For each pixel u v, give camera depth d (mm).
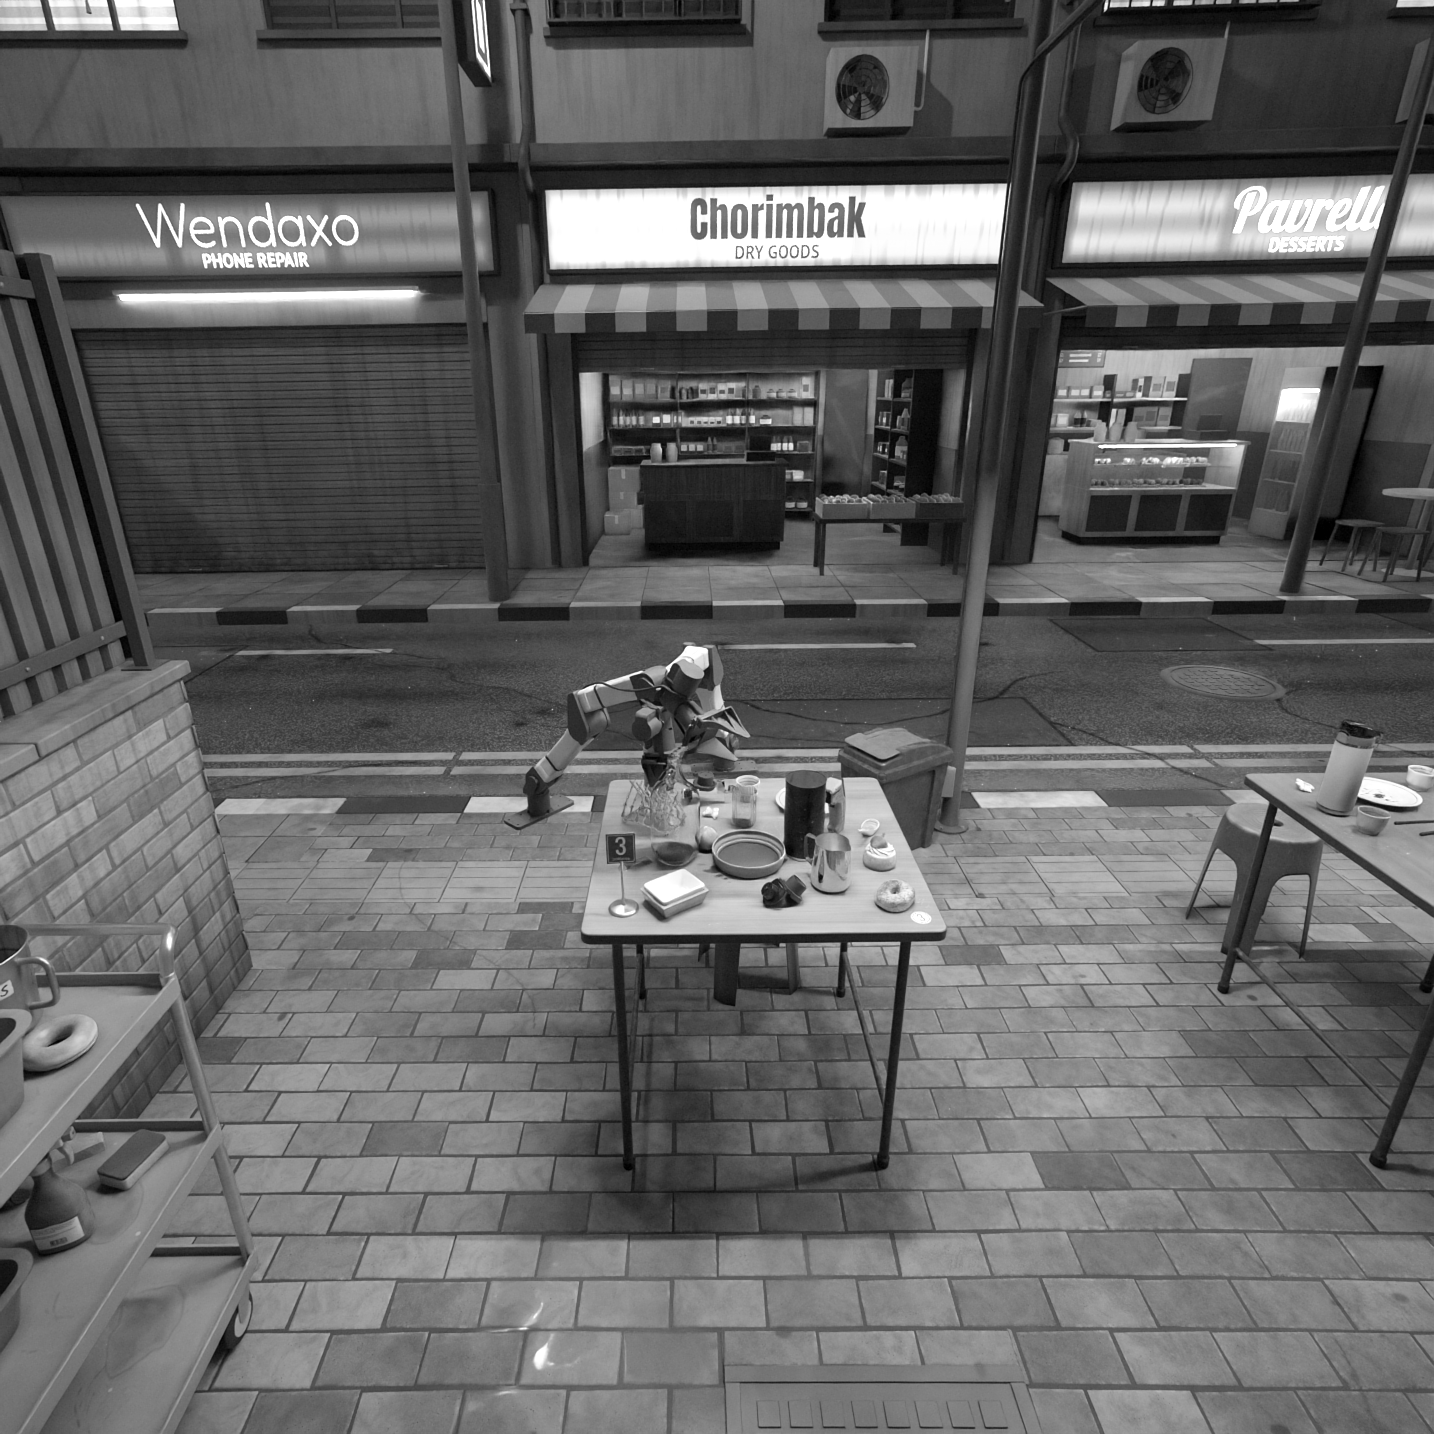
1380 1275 1830
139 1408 1477
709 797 2350
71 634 2177
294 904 3178
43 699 2061
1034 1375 1646
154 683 2293
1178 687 5313
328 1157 2128
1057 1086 2321
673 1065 2407
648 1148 2144
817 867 1894
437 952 2901
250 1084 2355
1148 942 2912
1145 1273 1832
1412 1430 1563
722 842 2086
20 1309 1299
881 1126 2044
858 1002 2386
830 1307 1768
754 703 5127
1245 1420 1578
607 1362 1671
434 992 2707
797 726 4776
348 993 2704
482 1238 1918
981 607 3307
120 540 2266
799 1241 1905
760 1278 1829
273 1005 2656
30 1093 1251
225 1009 2638
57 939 1963
